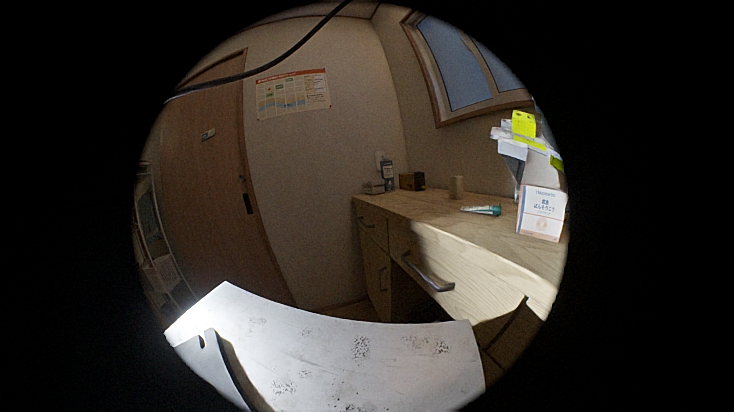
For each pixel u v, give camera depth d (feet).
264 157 2.094
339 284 3.111
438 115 1.645
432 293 0.893
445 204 1.145
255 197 2.218
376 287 2.411
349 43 1.723
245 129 1.858
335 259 2.915
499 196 1.135
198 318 0.312
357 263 3.075
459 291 0.636
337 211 2.667
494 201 0.985
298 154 2.234
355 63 1.933
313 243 2.709
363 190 2.687
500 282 0.385
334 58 1.811
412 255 1.107
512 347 0.215
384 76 2.137
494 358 0.289
